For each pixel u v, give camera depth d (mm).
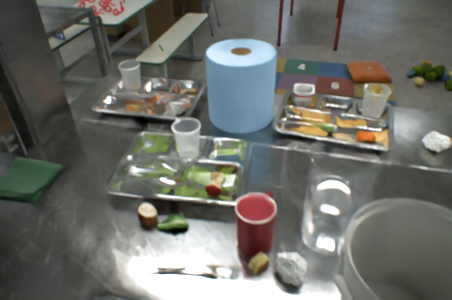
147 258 732
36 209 850
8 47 893
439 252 574
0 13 858
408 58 3593
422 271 609
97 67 3650
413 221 575
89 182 920
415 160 949
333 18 4623
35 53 979
